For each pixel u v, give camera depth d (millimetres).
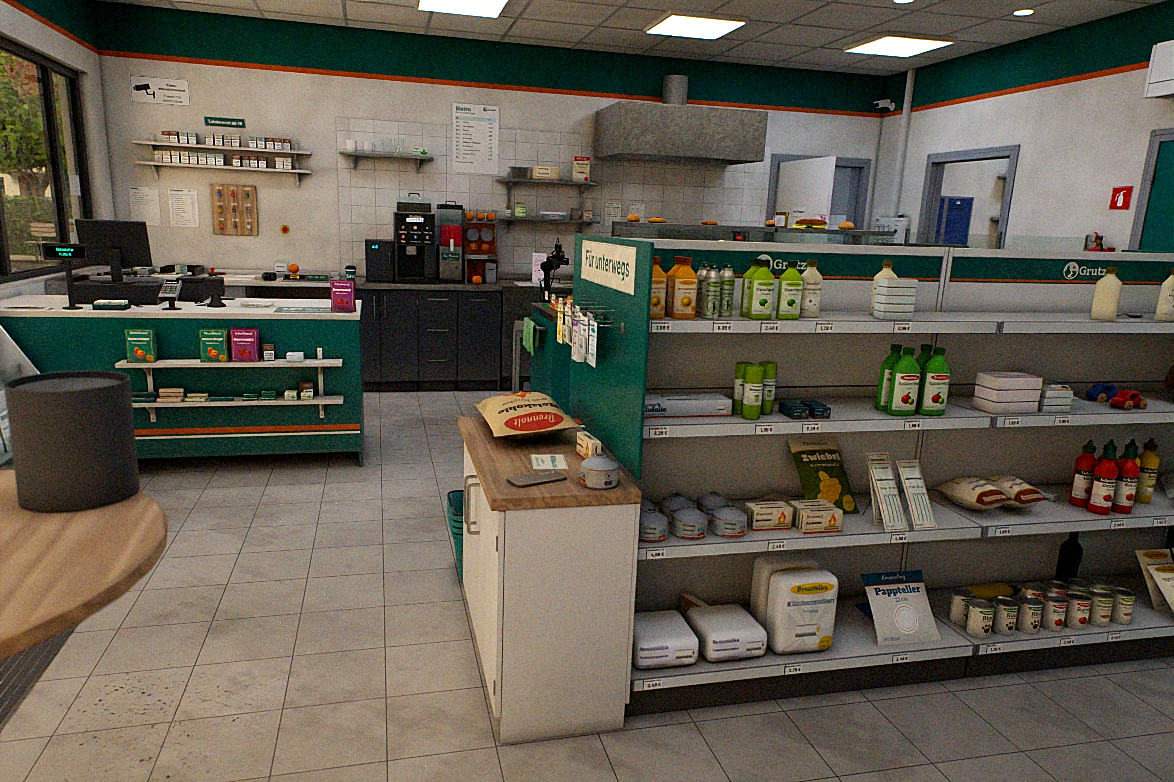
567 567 2221
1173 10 5027
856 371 2781
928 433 2911
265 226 6709
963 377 2893
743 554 2837
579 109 7113
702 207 7582
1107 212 5469
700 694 2484
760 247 2587
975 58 6627
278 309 4545
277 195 6678
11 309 4109
